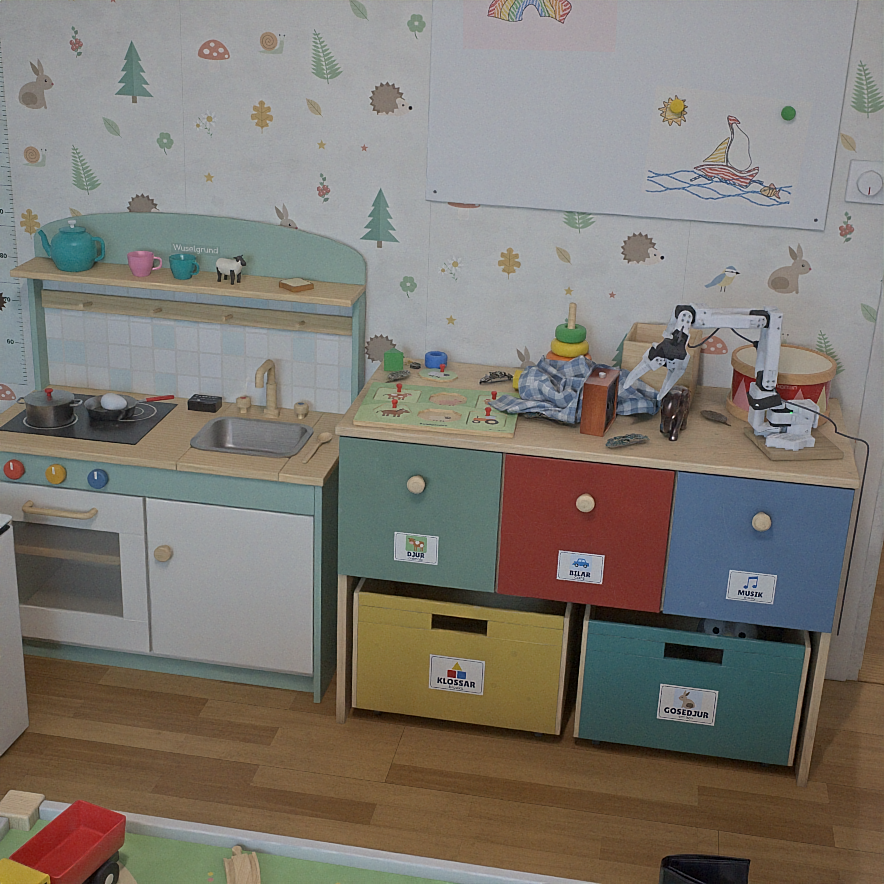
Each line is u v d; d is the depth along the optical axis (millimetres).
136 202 2915
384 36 2697
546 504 2503
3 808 1726
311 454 2737
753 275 2735
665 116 2643
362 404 2607
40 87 2861
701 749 2651
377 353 2940
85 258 2854
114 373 3037
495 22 2637
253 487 2691
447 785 2600
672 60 2604
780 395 2579
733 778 2657
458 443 2487
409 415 2561
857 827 2529
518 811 2534
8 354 3101
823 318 2741
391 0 2669
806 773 2626
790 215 2668
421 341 2912
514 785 2608
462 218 2800
